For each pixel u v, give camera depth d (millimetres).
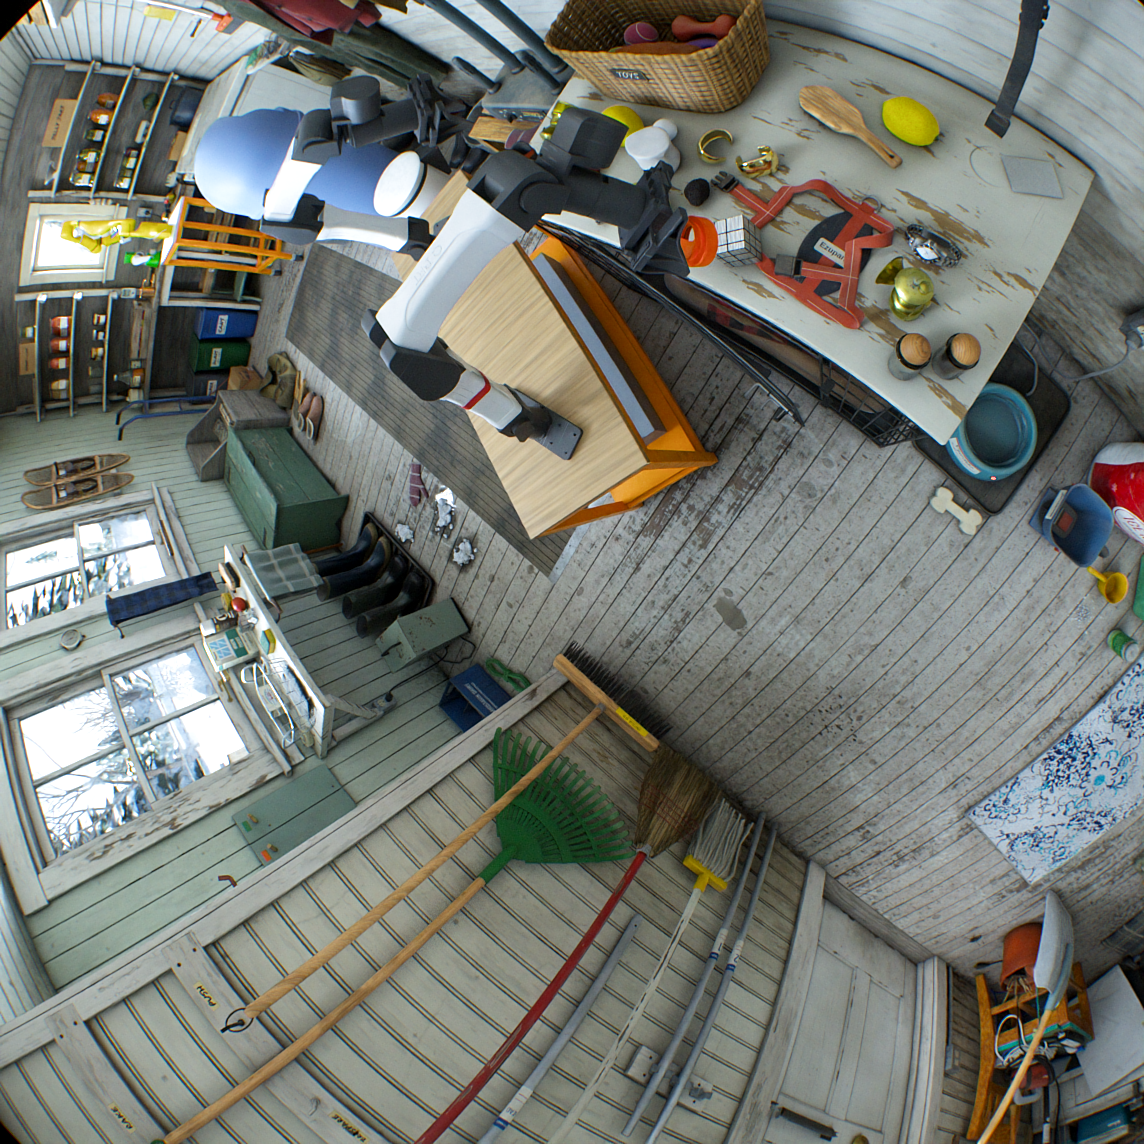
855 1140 526
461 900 821
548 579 1694
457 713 1987
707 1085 632
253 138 742
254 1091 309
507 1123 445
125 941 588
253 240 2038
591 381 792
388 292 1760
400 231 714
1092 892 778
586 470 846
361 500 2201
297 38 542
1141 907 609
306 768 1433
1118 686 732
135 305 1667
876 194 421
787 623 1292
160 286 1683
